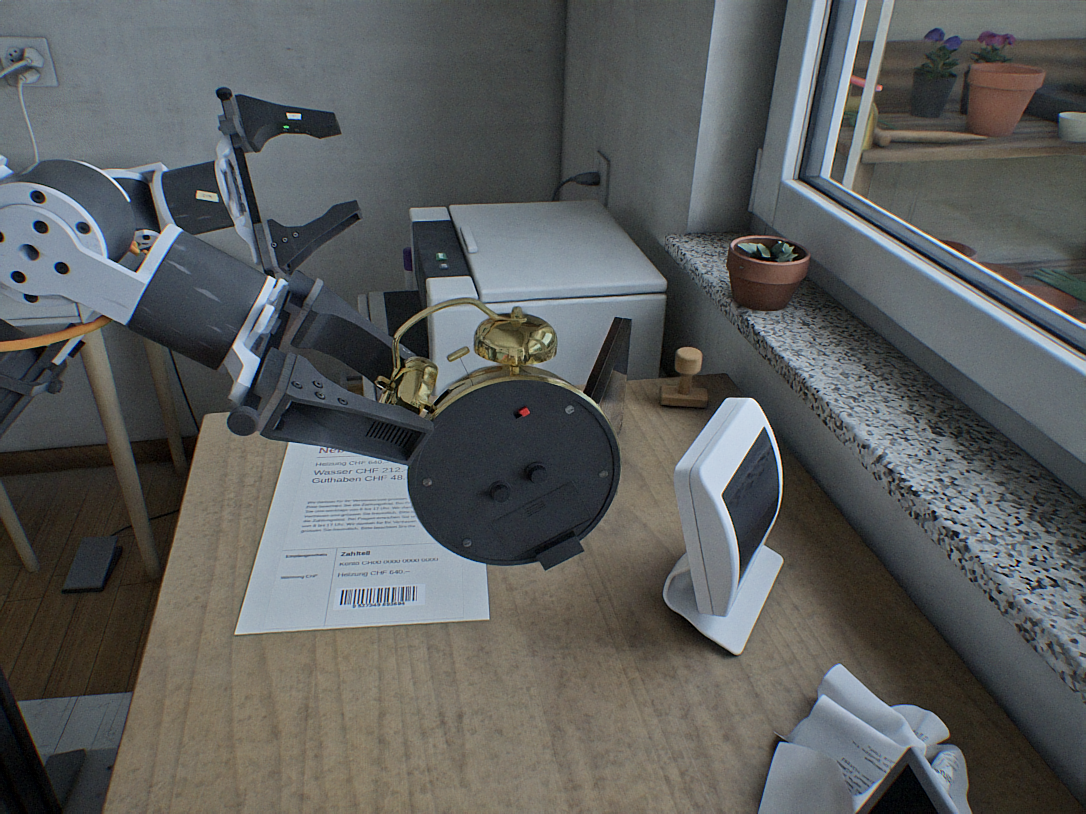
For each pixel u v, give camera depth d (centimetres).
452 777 59.3
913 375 89.1
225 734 61.8
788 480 91.2
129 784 58.3
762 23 112.5
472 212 141.9
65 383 202.5
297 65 177.7
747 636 71.0
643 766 60.6
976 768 61.5
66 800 84.8
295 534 80.8
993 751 62.8
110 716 94.6
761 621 73.1
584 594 75.2
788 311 102.2
